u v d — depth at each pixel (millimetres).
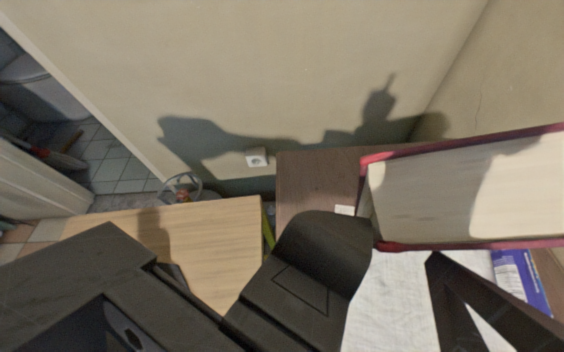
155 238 479
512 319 59
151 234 485
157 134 754
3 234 1314
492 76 449
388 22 478
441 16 469
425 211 80
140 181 1448
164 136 763
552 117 351
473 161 80
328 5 451
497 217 73
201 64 550
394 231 81
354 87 612
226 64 551
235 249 450
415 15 467
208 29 484
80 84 591
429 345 307
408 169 86
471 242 73
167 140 780
